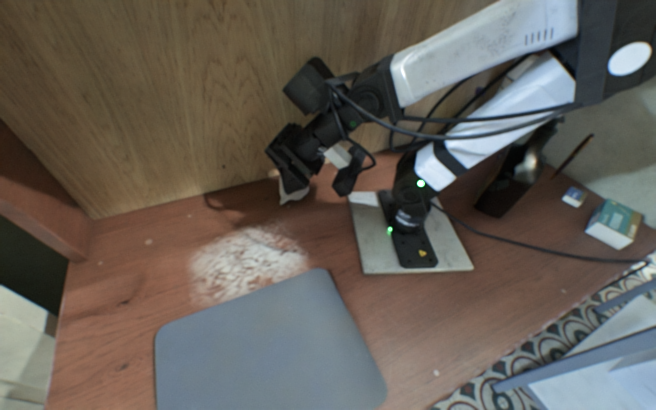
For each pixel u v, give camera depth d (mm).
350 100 342
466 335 409
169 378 342
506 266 502
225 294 428
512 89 319
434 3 510
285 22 422
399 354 384
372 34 498
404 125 712
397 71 320
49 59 336
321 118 412
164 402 325
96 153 433
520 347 1244
